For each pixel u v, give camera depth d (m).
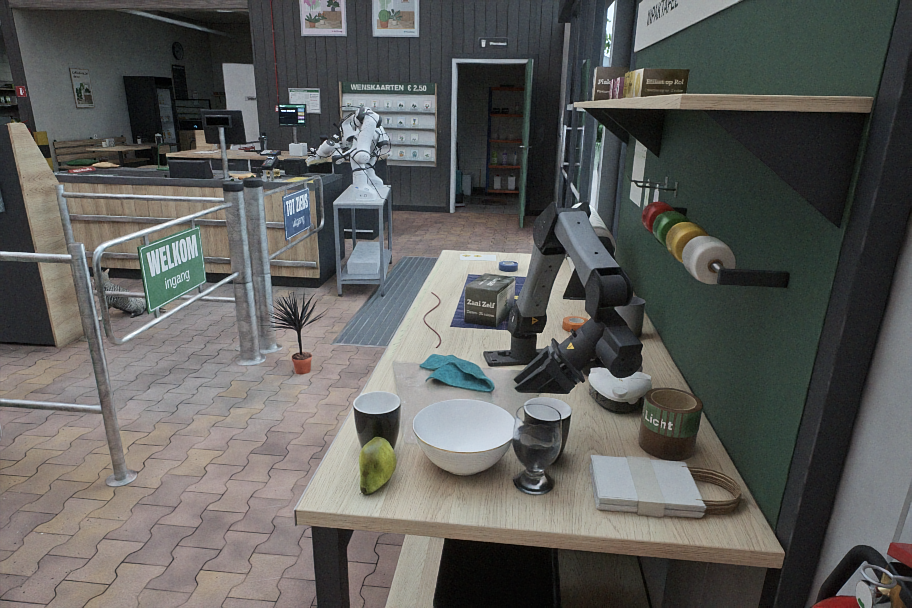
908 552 0.513
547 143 8.281
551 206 1.174
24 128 3.408
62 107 9.613
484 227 7.737
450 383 1.337
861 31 0.732
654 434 1.073
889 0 0.678
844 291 0.742
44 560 2.035
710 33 1.341
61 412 2.993
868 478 0.753
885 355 0.732
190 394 3.201
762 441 0.953
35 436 2.777
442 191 8.657
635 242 2.072
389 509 0.930
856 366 0.757
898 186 0.684
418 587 1.663
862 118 0.714
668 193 1.646
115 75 10.812
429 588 1.660
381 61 8.174
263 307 3.677
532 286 1.329
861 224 0.713
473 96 10.361
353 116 4.859
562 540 0.890
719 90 1.258
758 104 0.712
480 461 0.959
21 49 8.707
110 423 2.373
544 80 8.024
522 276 2.217
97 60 10.339
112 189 4.943
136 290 4.923
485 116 10.445
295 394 3.223
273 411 3.042
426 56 8.090
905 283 0.702
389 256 5.607
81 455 2.637
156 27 11.925
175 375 3.419
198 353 3.722
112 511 2.283
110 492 2.393
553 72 7.980
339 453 1.075
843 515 0.805
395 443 1.067
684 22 1.549
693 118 1.441
